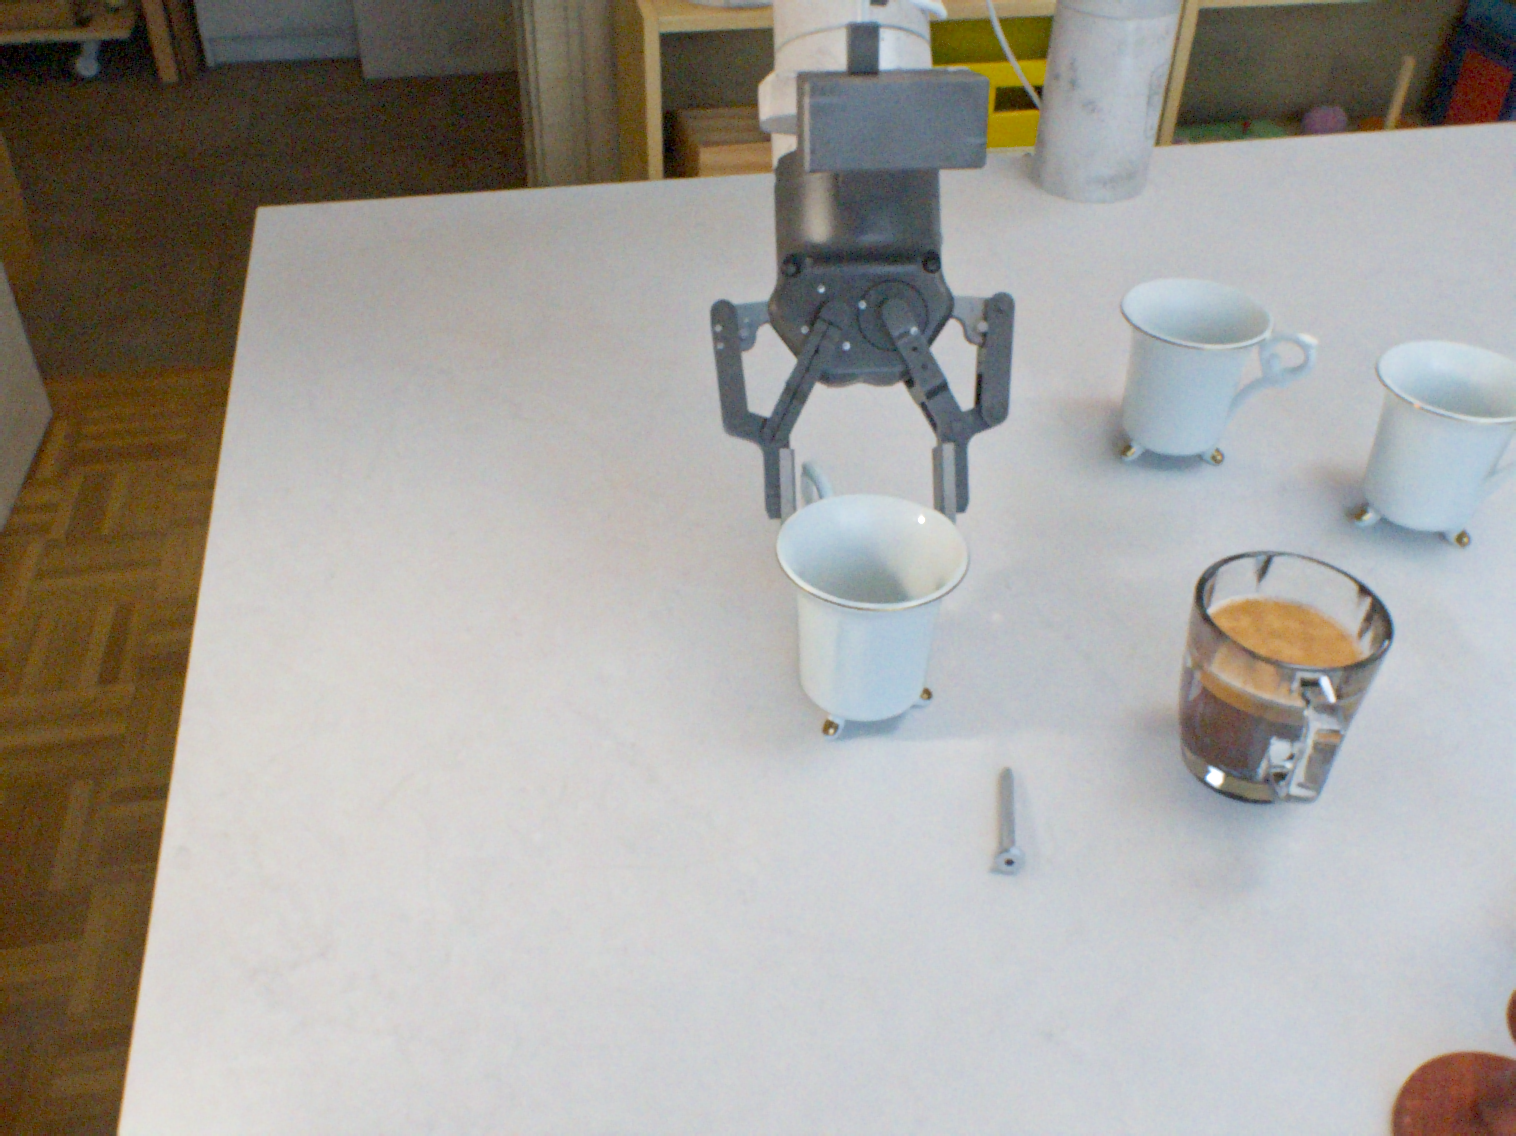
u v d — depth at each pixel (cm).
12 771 160.8
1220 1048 52.5
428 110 324.4
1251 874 59.1
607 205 110.7
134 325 242.8
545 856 59.2
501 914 56.8
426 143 308.9
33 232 270.8
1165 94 186.9
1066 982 54.7
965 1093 50.9
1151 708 66.9
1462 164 120.2
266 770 62.8
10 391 202.3
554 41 199.1
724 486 80.7
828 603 58.7
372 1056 51.7
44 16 324.1
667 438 84.6
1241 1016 53.7
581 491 80.1
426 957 55.1
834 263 63.1
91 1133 126.5
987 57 208.2
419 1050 51.9
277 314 95.9
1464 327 97.3
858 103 50.4
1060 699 67.3
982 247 105.9
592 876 58.4
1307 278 102.8
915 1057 52.0
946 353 93.2
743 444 84.2
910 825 60.9
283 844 59.5
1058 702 67.1
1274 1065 52.0
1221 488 81.4
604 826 60.6
